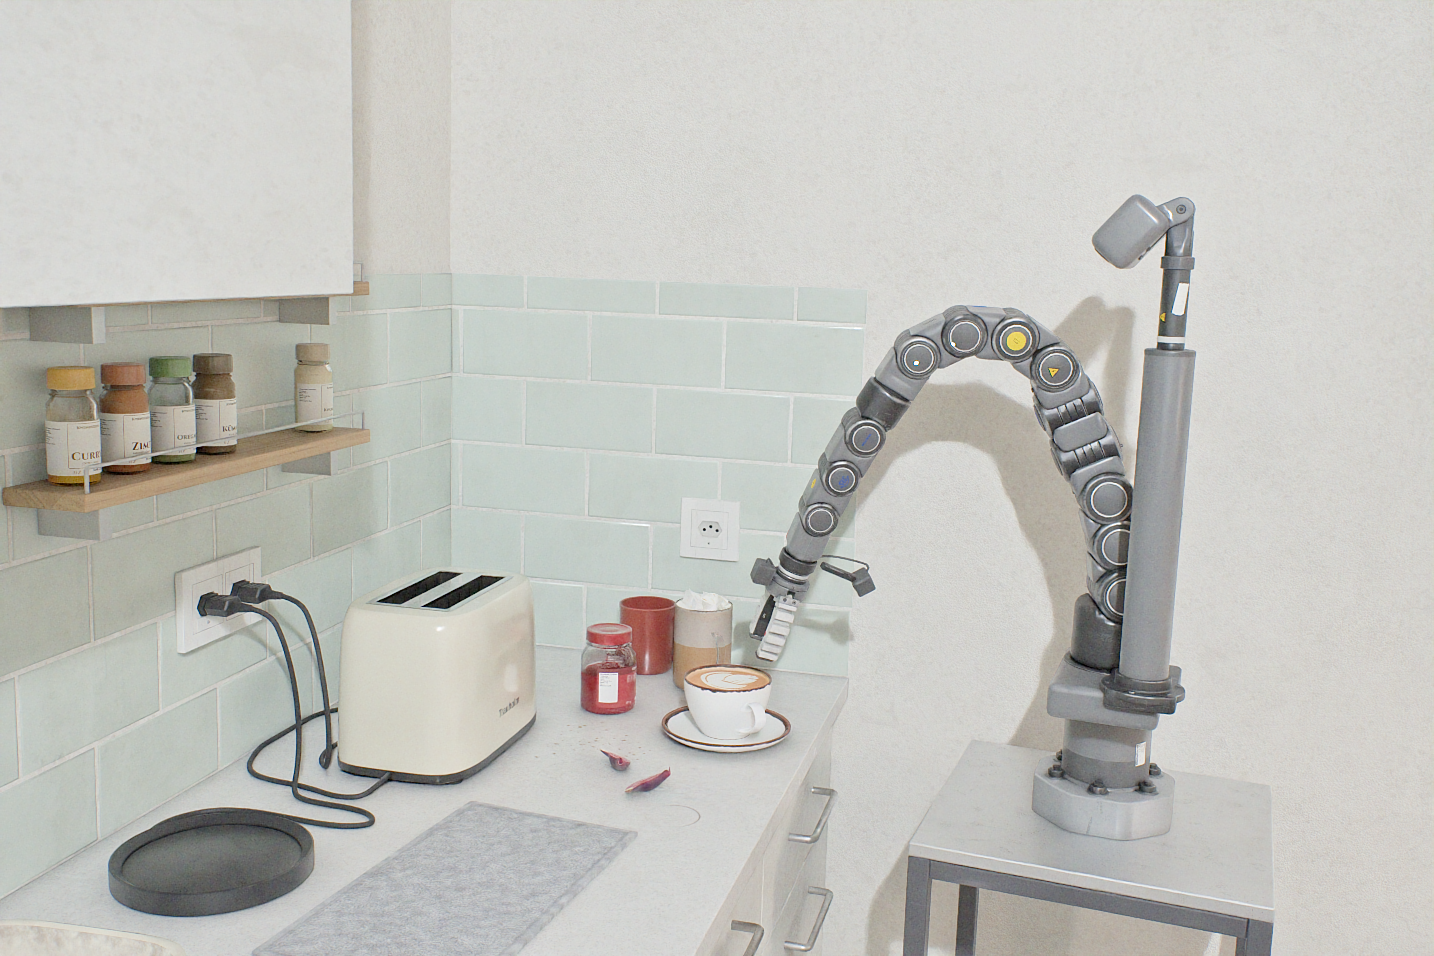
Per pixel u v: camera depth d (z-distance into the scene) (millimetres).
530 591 1713
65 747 1324
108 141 811
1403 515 1789
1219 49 1766
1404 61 1716
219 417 1431
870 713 2001
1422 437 1771
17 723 1262
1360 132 1739
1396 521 1792
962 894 1924
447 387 2074
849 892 2047
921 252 1892
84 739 1349
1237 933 1456
